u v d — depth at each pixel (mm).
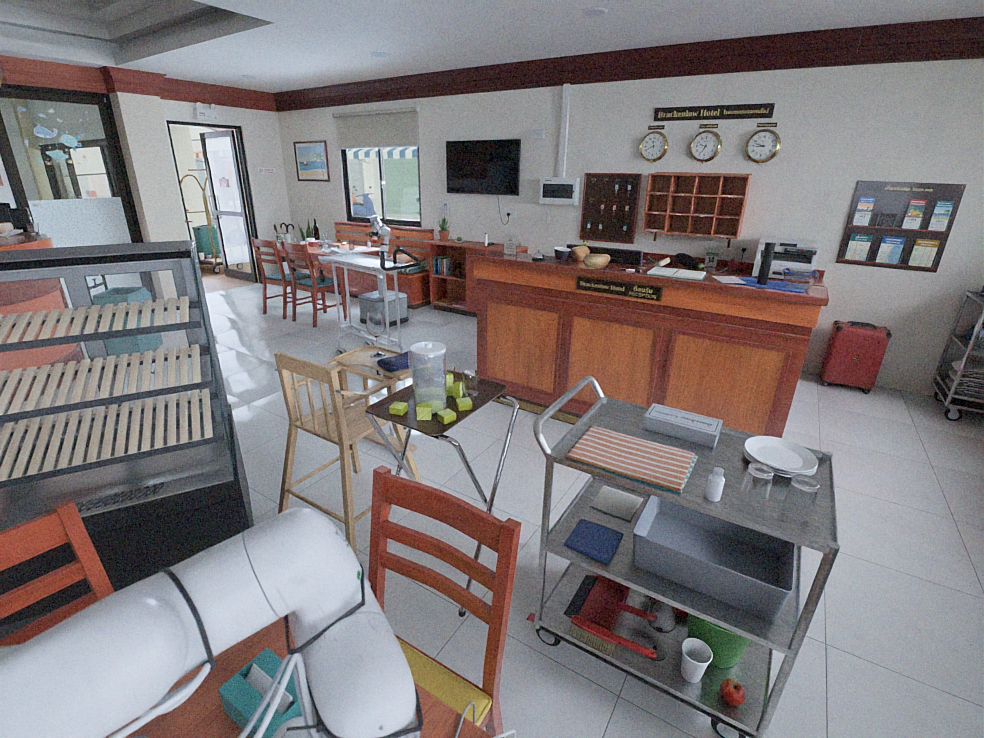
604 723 1472
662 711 1507
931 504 2491
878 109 3427
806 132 3700
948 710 1495
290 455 2195
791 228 3955
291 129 6750
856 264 3780
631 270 2730
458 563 1120
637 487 1261
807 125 3683
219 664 862
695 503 1186
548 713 1500
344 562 413
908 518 2386
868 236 3657
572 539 1546
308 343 4747
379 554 1234
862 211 3642
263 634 923
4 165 4539
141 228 5650
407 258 5824
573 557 1461
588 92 4479
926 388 3789
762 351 2473
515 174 5051
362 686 356
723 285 2416
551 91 4659
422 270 6119
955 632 1766
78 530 1056
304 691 369
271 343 4733
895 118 3392
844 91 3499
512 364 3366
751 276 3906
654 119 4240
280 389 3734
